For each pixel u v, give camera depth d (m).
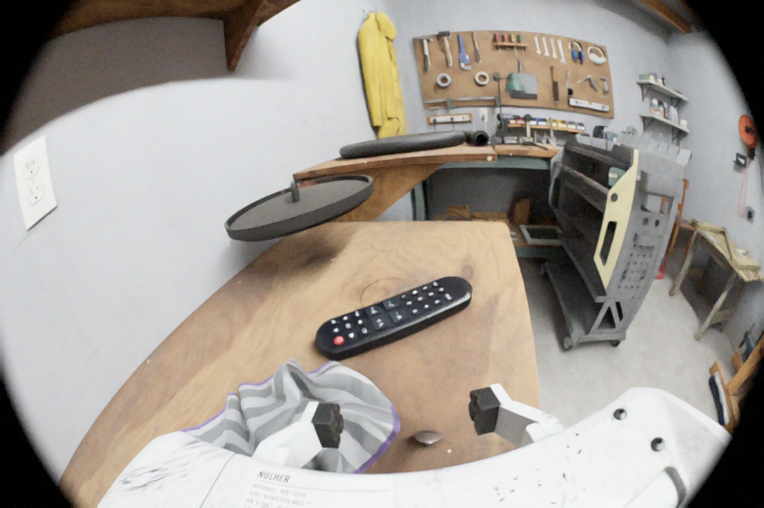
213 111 0.322
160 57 0.171
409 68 1.616
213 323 0.292
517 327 0.209
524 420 0.061
